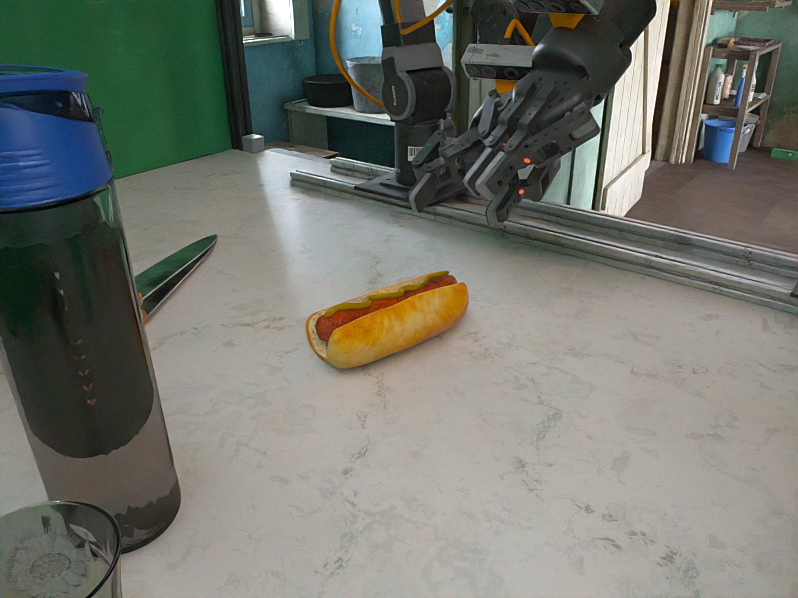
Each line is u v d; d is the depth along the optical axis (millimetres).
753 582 343
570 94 536
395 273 701
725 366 532
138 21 990
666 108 4116
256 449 446
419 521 387
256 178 1025
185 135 1120
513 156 544
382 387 511
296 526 384
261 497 405
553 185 2282
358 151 3129
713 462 429
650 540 371
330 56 3023
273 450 445
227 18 1078
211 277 697
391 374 528
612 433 457
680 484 411
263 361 547
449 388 509
